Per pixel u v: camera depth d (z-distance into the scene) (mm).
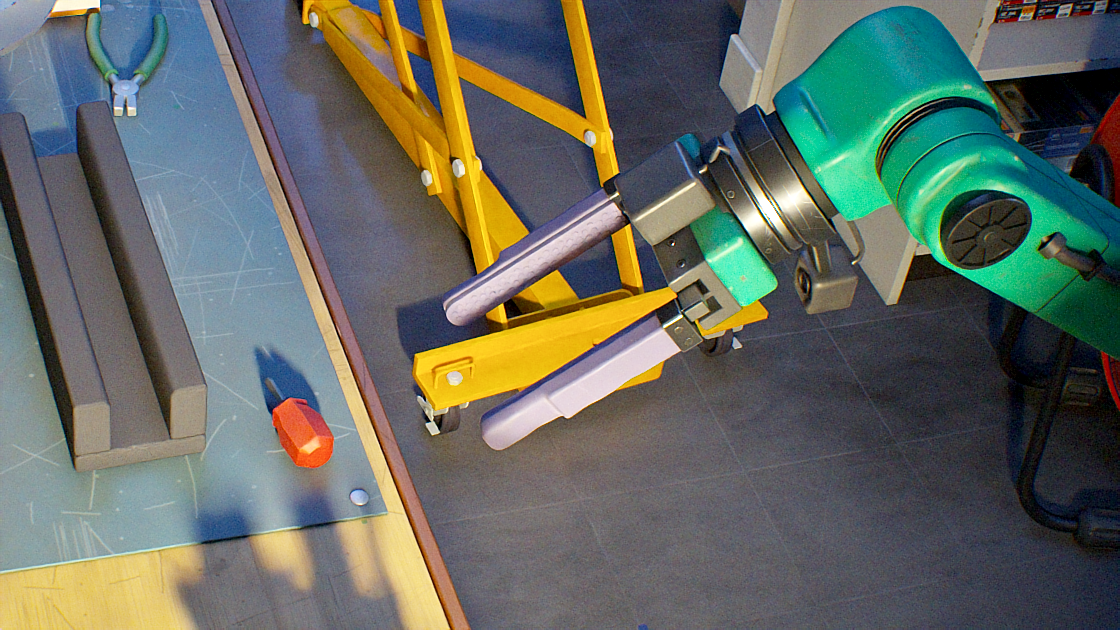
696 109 3029
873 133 830
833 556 2361
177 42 1567
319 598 1162
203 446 1234
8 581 1150
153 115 1493
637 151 2935
